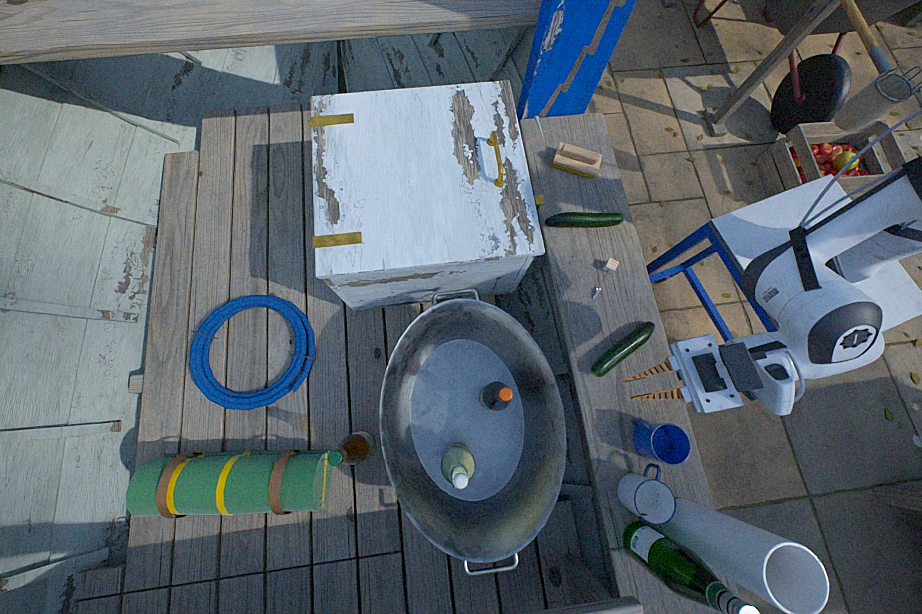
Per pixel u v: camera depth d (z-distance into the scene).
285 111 1.221
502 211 0.790
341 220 0.775
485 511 0.853
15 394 0.858
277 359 1.002
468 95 0.870
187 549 0.877
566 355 0.872
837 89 1.744
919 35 2.309
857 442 1.638
